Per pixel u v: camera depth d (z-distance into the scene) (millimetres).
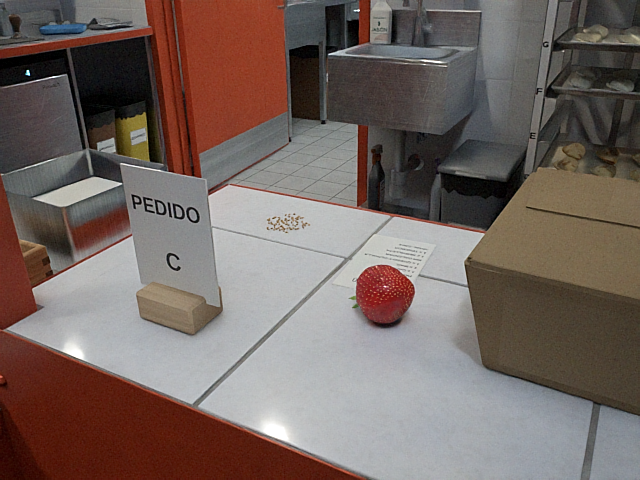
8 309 399
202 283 385
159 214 378
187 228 371
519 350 329
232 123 3341
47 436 424
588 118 1992
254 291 437
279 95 3797
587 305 290
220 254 493
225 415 319
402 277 377
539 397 328
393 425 310
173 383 344
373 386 338
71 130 2471
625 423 309
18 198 559
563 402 324
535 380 336
